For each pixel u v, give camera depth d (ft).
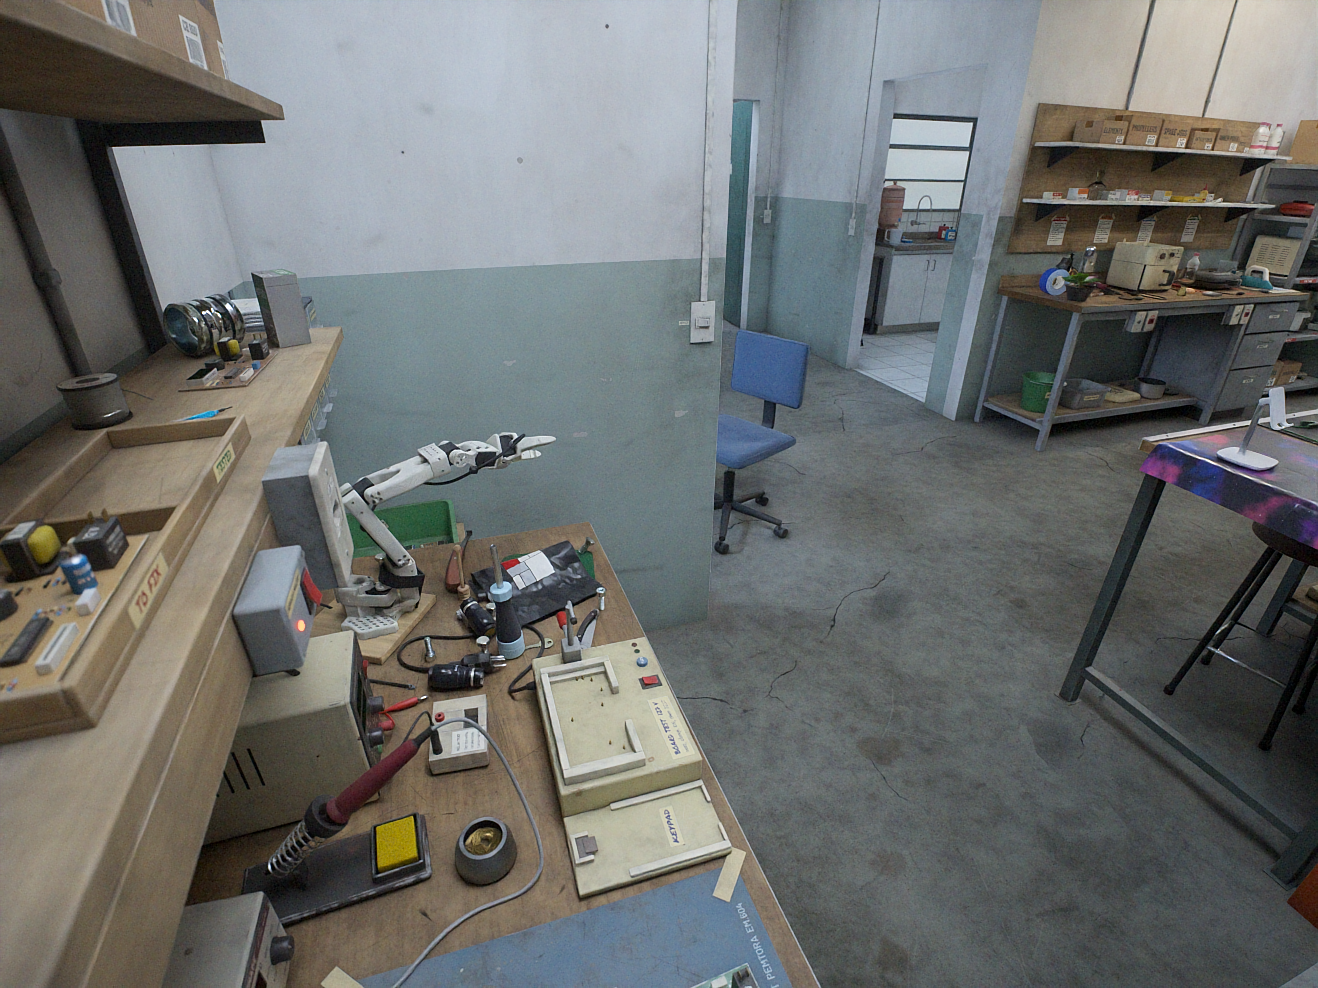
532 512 6.575
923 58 13.428
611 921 2.070
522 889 2.153
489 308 5.567
